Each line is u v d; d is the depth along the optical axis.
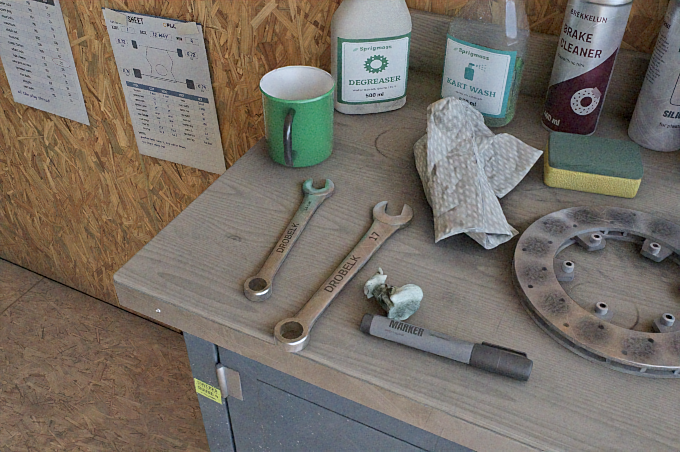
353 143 0.753
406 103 0.827
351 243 0.618
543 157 0.734
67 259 1.690
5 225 1.735
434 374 0.501
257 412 0.694
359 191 0.682
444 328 0.537
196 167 1.248
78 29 1.174
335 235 0.627
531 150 0.693
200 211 0.654
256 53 1.032
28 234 1.706
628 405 0.479
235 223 0.640
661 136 0.733
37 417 1.455
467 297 0.564
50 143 1.420
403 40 0.753
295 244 0.616
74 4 1.141
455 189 0.625
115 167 1.365
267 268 0.580
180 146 1.233
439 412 0.482
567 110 0.744
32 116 1.392
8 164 1.549
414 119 0.796
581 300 0.562
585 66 0.706
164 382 1.533
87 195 1.474
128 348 1.611
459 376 0.499
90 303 1.727
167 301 0.565
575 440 0.457
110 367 1.565
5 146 1.509
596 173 0.666
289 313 0.548
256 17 0.992
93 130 1.325
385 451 0.623
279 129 0.685
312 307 0.543
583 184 0.677
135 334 1.646
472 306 0.556
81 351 1.602
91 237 1.572
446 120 0.669
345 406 0.611
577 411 0.475
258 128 1.125
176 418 1.457
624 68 0.772
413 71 0.896
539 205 0.666
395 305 0.524
